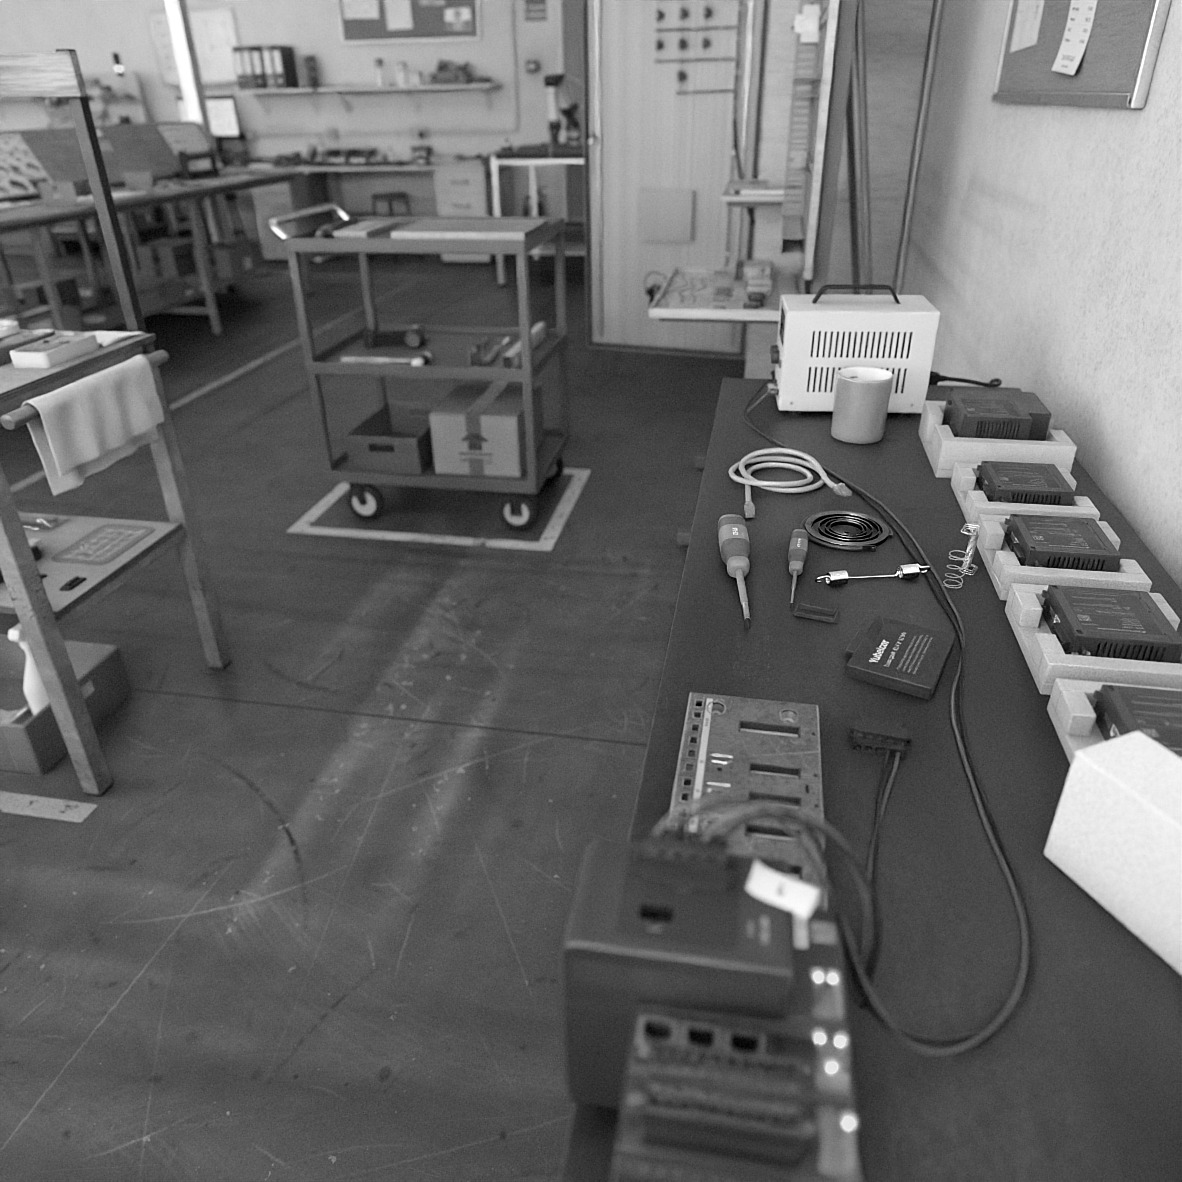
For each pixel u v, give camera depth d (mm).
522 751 1879
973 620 876
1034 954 535
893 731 702
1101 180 1292
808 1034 382
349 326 5439
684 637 859
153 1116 1216
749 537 1048
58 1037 1322
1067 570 894
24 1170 1158
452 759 1861
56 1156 1173
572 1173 434
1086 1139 443
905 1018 503
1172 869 514
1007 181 1813
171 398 4182
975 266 2036
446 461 2823
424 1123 1201
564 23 7058
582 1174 433
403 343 2888
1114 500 1158
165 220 8458
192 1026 1334
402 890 1555
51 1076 1269
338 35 7412
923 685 760
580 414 3853
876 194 3060
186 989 1390
